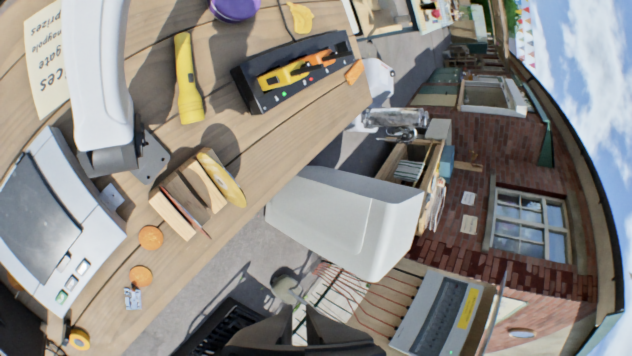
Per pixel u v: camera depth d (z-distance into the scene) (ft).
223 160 1.248
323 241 3.184
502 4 10.528
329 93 1.912
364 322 4.039
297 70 0.986
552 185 4.862
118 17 0.194
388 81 5.564
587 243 2.528
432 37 14.644
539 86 9.040
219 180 1.015
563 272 2.677
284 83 1.071
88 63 0.203
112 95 0.316
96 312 0.545
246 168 1.389
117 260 0.735
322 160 5.677
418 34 11.265
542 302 2.800
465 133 7.961
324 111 1.900
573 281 2.237
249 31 1.183
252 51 1.243
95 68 0.226
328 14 1.709
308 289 6.111
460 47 20.715
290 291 4.779
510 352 5.782
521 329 3.931
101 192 0.654
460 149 8.610
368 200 2.628
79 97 0.239
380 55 7.393
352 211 2.797
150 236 0.904
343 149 6.339
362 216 2.690
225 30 1.055
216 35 1.022
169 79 0.885
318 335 0.234
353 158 6.845
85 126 0.299
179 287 1.054
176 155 1.007
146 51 0.733
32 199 0.252
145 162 0.842
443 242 5.728
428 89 10.831
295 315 5.827
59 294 0.298
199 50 0.972
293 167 1.721
